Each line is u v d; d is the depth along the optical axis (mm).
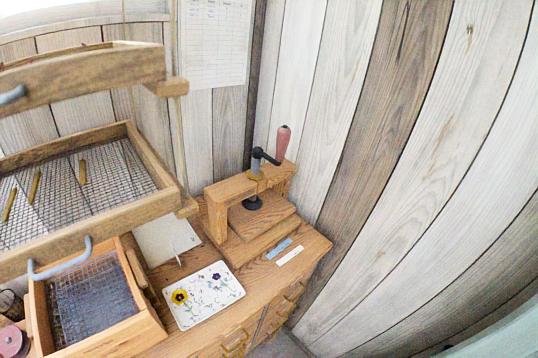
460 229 361
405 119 401
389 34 361
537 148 210
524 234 248
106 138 390
